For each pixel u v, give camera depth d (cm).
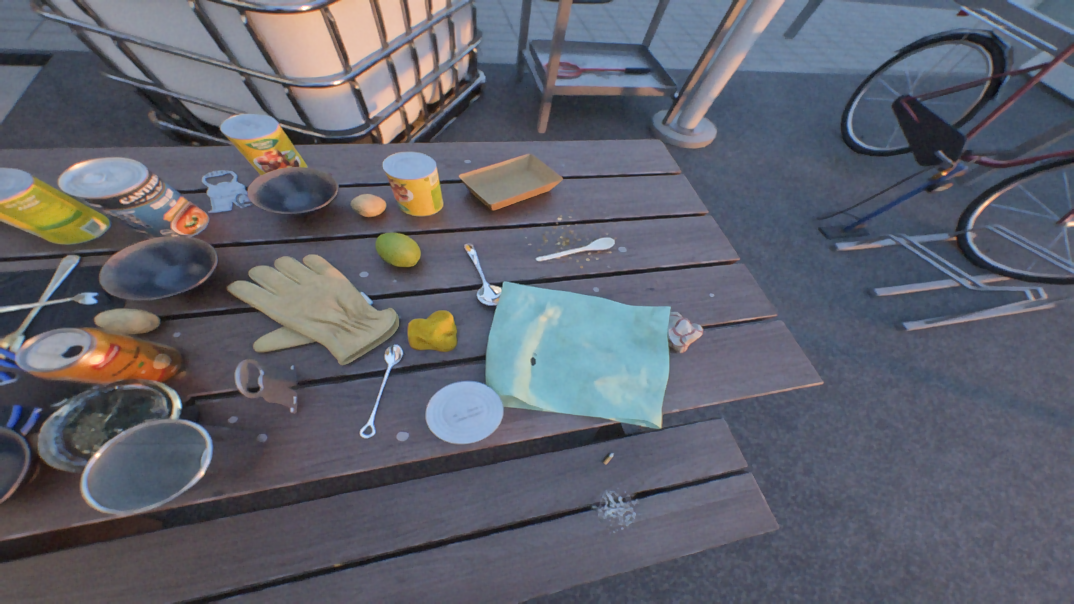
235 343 45.9
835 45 300.8
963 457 123.4
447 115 186.3
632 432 76.7
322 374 45.2
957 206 201.0
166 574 53.9
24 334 43.2
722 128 212.6
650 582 94.2
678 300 58.1
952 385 138.2
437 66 149.3
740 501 69.2
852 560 102.7
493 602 56.9
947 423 129.4
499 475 66.4
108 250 50.5
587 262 59.9
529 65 184.0
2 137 143.2
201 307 47.7
